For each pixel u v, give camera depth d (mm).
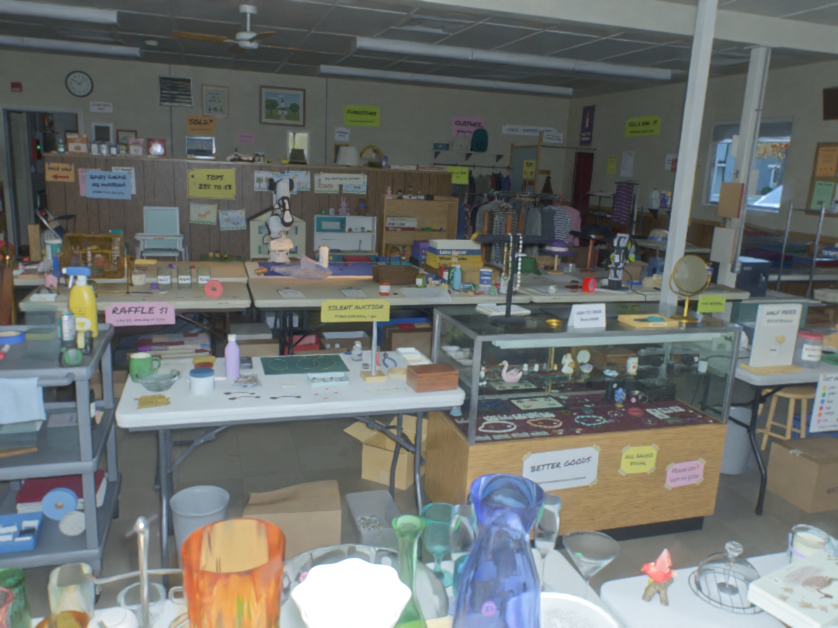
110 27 6674
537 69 8049
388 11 5365
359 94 10172
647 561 2800
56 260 4336
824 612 1177
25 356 2346
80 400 2213
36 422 2602
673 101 8755
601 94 10301
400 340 5162
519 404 3020
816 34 5067
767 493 3464
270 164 7465
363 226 7933
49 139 11829
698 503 2993
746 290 5592
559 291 4730
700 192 8313
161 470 2391
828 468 3245
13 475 2190
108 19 5878
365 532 2874
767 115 7301
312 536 2662
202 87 9479
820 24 5058
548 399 3105
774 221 7240
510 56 7031
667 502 2936
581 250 5925
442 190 8147
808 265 6303
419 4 4241
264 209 7566
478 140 10686
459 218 8654
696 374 5495
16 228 9646
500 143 11027
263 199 7539
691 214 8440
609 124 10146
